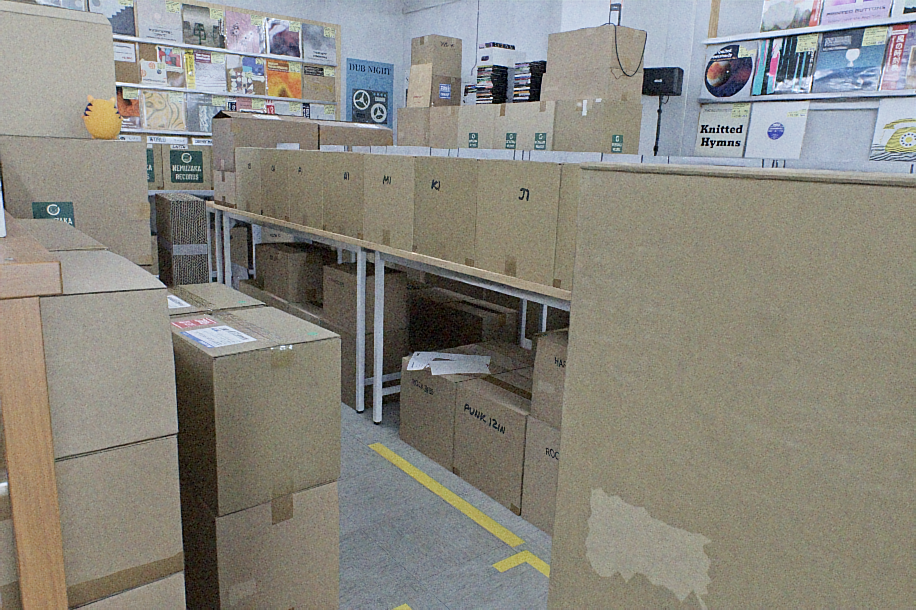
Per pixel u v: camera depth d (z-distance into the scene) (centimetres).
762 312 29.3
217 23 542.7
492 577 178.4
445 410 234.9
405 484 226.3
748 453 30.5
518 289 199.0
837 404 27.5
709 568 32.6
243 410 136.9
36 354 65.8
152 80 520.5
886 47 330.6
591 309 35.8
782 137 369.6
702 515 32.6
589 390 36.5
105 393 76.0
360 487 223.0
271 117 378.3
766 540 30.4
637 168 32.7
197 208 198.1
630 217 33.4
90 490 77.0
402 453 249.6
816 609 29.2
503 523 204.9
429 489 223.7
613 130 360.0
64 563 76.8
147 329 77.7
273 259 346.3
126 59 508.2
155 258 504.0
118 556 80.4
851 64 339.0
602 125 353.6
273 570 149.2
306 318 318.0
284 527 148.9
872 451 26.8
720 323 30.7
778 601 30.4
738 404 30.6
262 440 141.1
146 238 195.2
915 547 26.1
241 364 134.8
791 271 28.2
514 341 339.5
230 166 366.9
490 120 421.5
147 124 524.3
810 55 354.6
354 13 618.0
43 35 195.0
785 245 28.3
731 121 392.7
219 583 141.5
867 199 25.9
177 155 493.7
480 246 206.4
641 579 35.5
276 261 343.3
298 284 337.2
